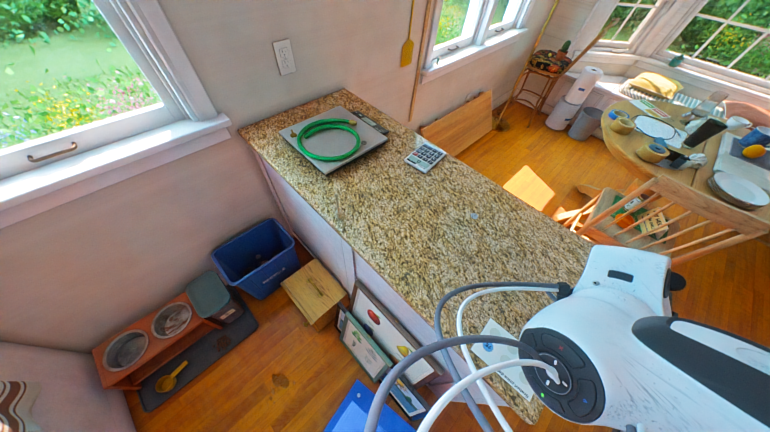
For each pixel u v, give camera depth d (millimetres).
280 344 1362
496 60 2284
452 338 165
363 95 1396
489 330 612
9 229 736
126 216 932
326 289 1345
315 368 1306
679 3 2188
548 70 2352
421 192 871
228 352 1325
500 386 544
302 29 962
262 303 1484
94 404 1037
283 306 1481
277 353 1336
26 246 786
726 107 2151
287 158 930
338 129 990
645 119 1536
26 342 958
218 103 916
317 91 1175
